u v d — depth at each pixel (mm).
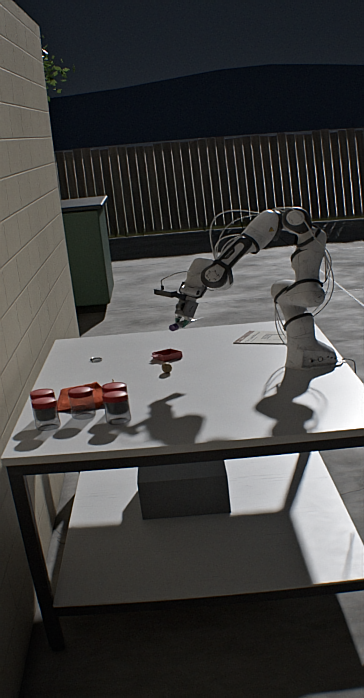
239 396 3244
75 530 3575
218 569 3154
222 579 3076
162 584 3073
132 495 3897
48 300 5029
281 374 3478
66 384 3586
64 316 5720
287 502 3687
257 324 4365
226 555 3259
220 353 3874
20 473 2819
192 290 3478
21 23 4934
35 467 2814
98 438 2915
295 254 3472
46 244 5215
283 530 3427
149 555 3308
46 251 5181
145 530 3532
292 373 3478
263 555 3233
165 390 3395
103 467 2822
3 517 3044
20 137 4559
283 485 3870
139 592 3026
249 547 3308
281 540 3342
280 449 2824
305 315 3496
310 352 3507
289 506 3646
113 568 3221
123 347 4125
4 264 3734
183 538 3433
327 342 3907
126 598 2989
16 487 2833
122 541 3445
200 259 3531
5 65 4224
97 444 2858
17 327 3886
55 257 5594
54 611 2981
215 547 3333
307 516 3533
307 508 3609
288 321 3502
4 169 3964
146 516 3629
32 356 4209
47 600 2965
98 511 3751
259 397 3212
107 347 4151
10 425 3433
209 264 3534
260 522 3519
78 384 3572
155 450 2799
